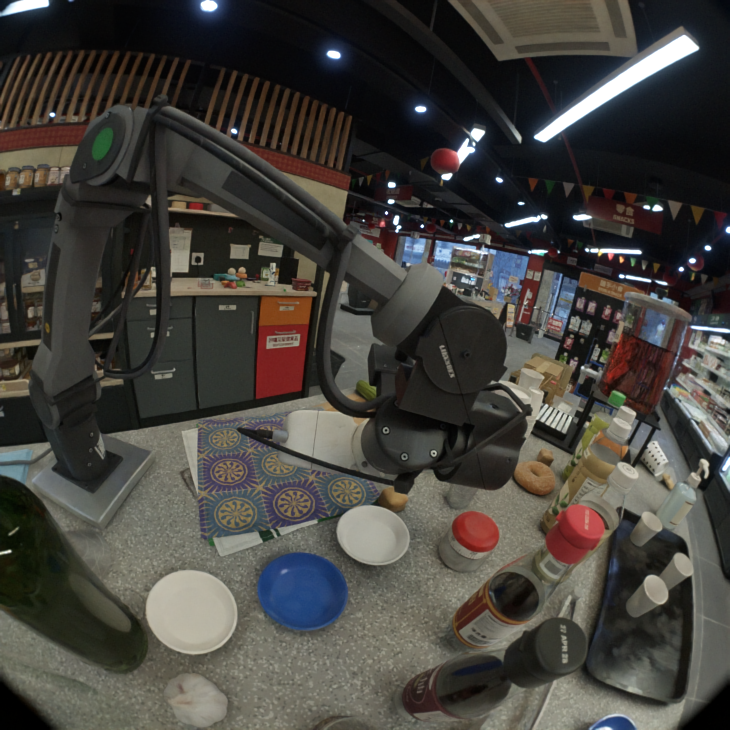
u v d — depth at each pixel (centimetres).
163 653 10.8
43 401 16.9
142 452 31.6
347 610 20.9
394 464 17.5
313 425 24.1
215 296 149.6
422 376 15.8
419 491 40.0
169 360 141.9
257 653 14.4
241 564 23.3
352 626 19.2
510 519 35.2
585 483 27.6
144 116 9.9
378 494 37.6
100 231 16.5
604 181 273.2
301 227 13.9
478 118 235.8
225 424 45.3
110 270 104.5
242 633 15.9
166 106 9.9
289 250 222.0
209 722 5.6
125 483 25.6
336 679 13.5
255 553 25.1
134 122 9.9
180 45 132.1
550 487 40.0
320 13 100.4
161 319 16.9
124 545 19.3
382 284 14.7
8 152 48.5
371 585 24.2
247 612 18.2
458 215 755.6
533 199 397.7
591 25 48.5
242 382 181.2
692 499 24.8
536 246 827.8
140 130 9.5
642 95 94.4
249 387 186.2
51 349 16.7
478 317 14.4
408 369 18.9
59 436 19.6
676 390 320.9
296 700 10.8
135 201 17.4
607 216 215.0
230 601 17.7
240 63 185.1
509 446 17.9
